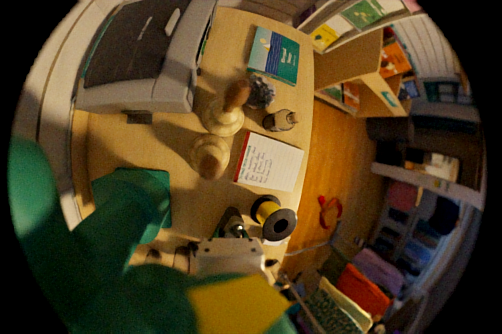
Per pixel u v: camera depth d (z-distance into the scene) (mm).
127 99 130
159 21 101
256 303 60
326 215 1658
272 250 368
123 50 98
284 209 252
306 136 320
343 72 658
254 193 311
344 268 955
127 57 105
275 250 372
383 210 2362
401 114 697
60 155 102
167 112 226
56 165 92
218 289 60
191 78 159
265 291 76
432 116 677
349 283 774
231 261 106
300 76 283
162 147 237
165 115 226
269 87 254
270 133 293
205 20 129
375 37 324
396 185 1668
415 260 926
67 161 122
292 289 888
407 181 1152
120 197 150
